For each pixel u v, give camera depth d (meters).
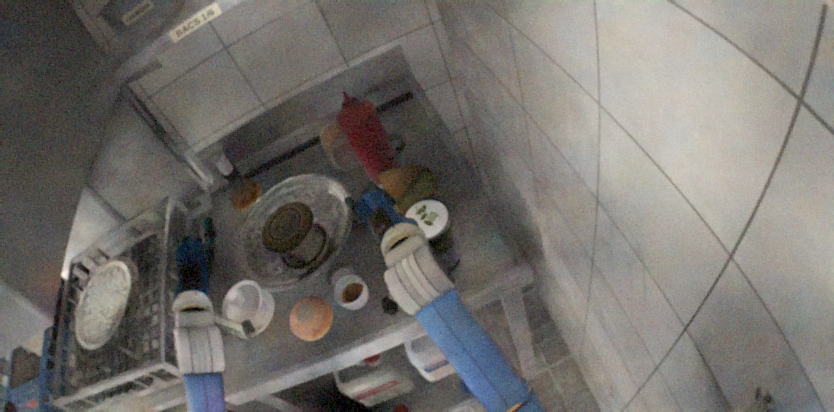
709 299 0.409
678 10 0.278
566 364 1.435
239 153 1.192
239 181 1.131
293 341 0.806
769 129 0.234
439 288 0.542
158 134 1.024
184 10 0.664
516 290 0.846
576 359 1.392
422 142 1.023
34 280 0.430
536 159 0.897
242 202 1.055
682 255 0.445
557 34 0.523
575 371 1.408
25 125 0.496
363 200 0.676
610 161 0.549
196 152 1.137
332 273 0.871
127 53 0.654
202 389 0.533
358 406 1.566
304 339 0.791
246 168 1.177
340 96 1.177
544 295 1.518
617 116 0.474
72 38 0.686
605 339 0.927
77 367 0.904
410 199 0.857
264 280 0.884
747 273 0.320
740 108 0.259
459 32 1.004
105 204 1.057
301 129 1.201
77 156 0.629
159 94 0.983
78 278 1.166
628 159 0.494
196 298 0.585
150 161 1.054
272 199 1.029
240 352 0.823
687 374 0.524
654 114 0.392
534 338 1.533
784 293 0.267
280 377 0.753
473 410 1.438
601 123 0.525
